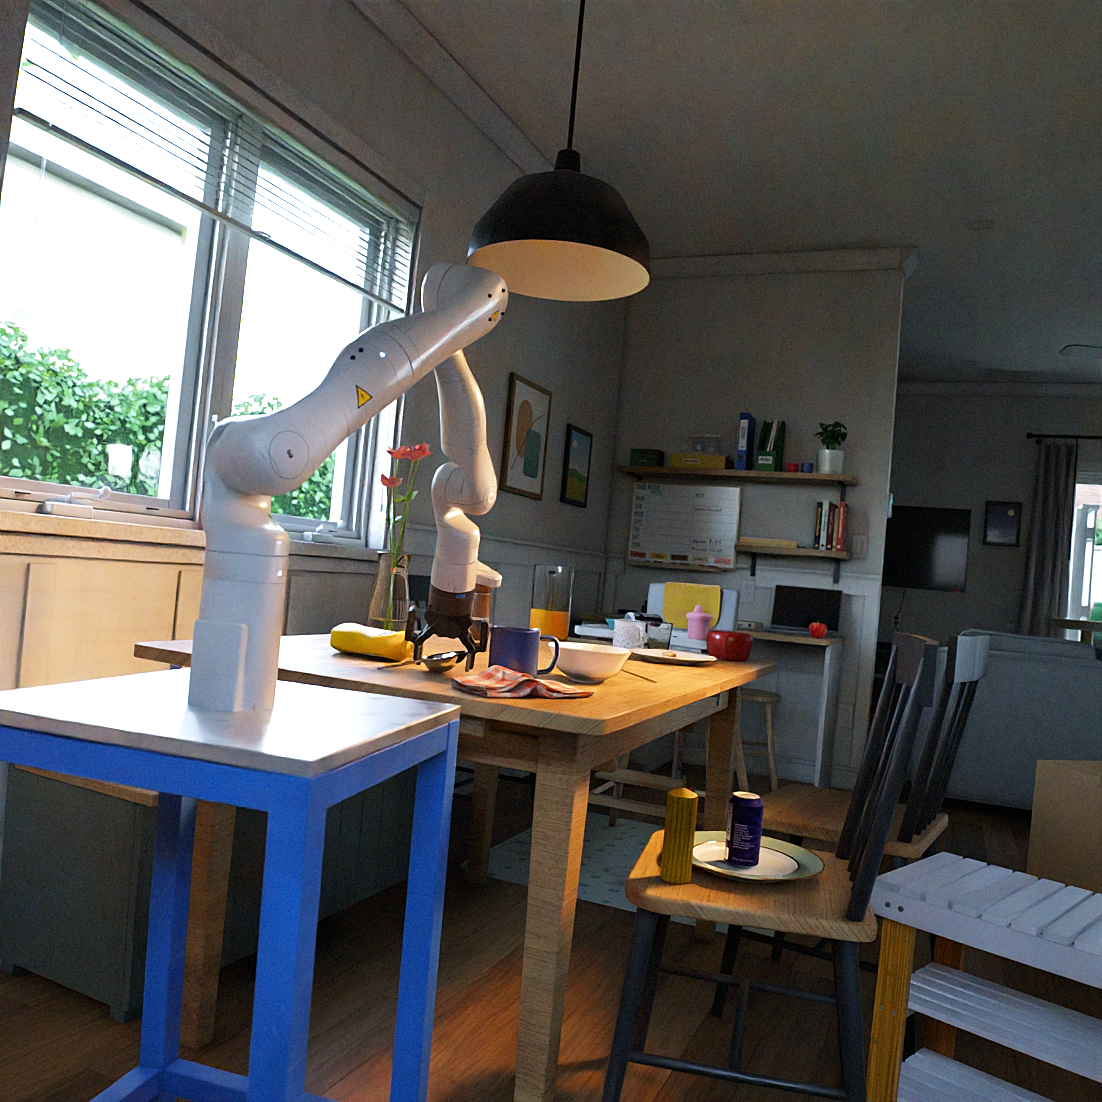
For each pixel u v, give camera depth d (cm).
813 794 219.9
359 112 280.3
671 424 497.1
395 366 113.4
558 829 137.0
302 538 282.6
